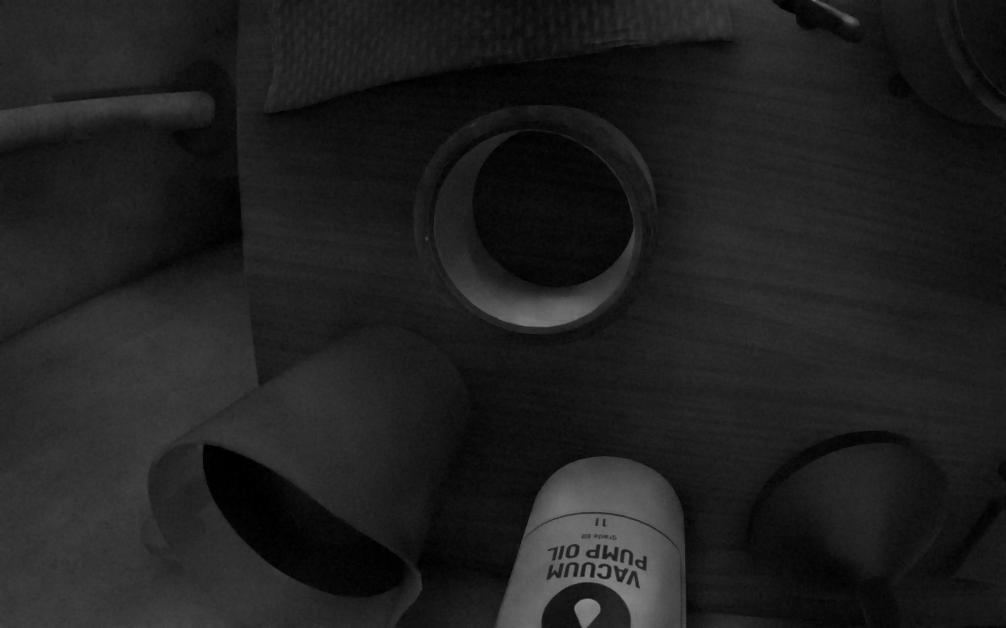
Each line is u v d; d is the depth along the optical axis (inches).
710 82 8.52
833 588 9.47
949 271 8.60
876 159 8.29
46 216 22.98
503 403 11.63
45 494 13.31
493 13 8.58
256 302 12.14
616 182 9.50
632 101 8.93
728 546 11.82
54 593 10.30
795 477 10.22
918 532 9.11
